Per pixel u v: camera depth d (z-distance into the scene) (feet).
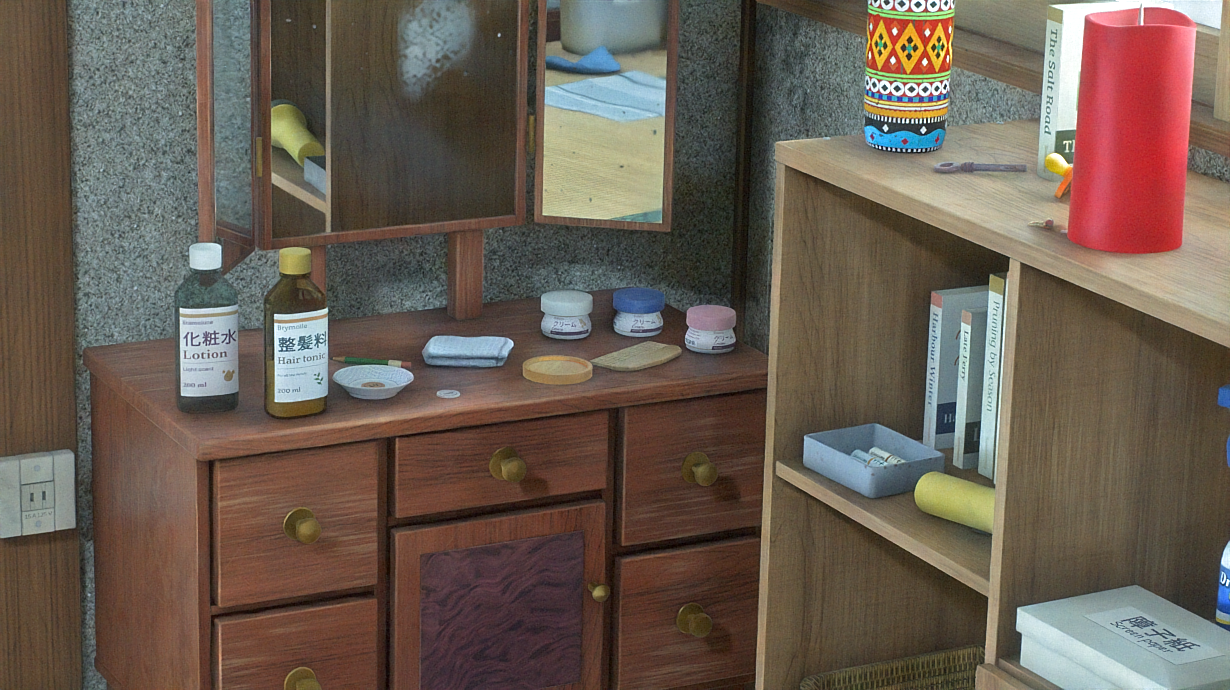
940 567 8.845
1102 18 8.237
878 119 9.239
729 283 11.804
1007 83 9.947
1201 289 7.851
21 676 10.823
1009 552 8.553
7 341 10.482
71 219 10.481
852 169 9.037
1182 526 8.819
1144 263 8.086
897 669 9.956
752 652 10.860
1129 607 8.563
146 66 10.502
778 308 9.473
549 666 10.478
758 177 11.622
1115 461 8.644
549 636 10.447
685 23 11.424
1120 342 8.543
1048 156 8.742
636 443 10.415
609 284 11.561
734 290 11.791
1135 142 8.100
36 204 10.404
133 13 10.433
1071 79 8.882
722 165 11.655
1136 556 8.769
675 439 10.483
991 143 9.421
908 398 9.785
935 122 9.235
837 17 10.808
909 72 9.161
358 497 9.982
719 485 10.614
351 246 11.030
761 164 11.592
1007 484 8.489
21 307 10.474
